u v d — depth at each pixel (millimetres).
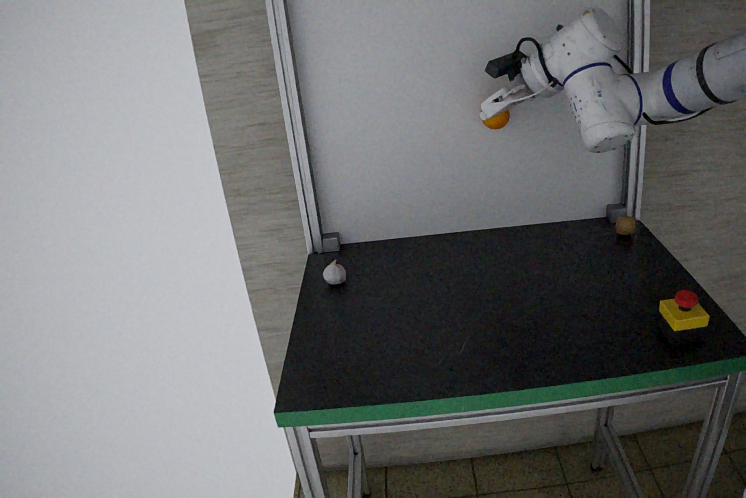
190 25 1267
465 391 901
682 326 904
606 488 1697
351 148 1325
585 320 1028
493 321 1064
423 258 1320
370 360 1003
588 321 1024
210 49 1295
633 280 1126
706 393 1813
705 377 885
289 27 1185
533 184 1365
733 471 1644
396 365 983
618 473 1517
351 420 913
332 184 1365
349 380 961
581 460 1819
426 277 1240
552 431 1861
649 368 884
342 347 1048
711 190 1471
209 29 1273
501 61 1128
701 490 1045
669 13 1258
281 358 1701
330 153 1330
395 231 1421
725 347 896
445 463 1898
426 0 1173
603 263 1202
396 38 1211
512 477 1803
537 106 1278
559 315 1053
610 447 1580
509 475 1812
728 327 942
